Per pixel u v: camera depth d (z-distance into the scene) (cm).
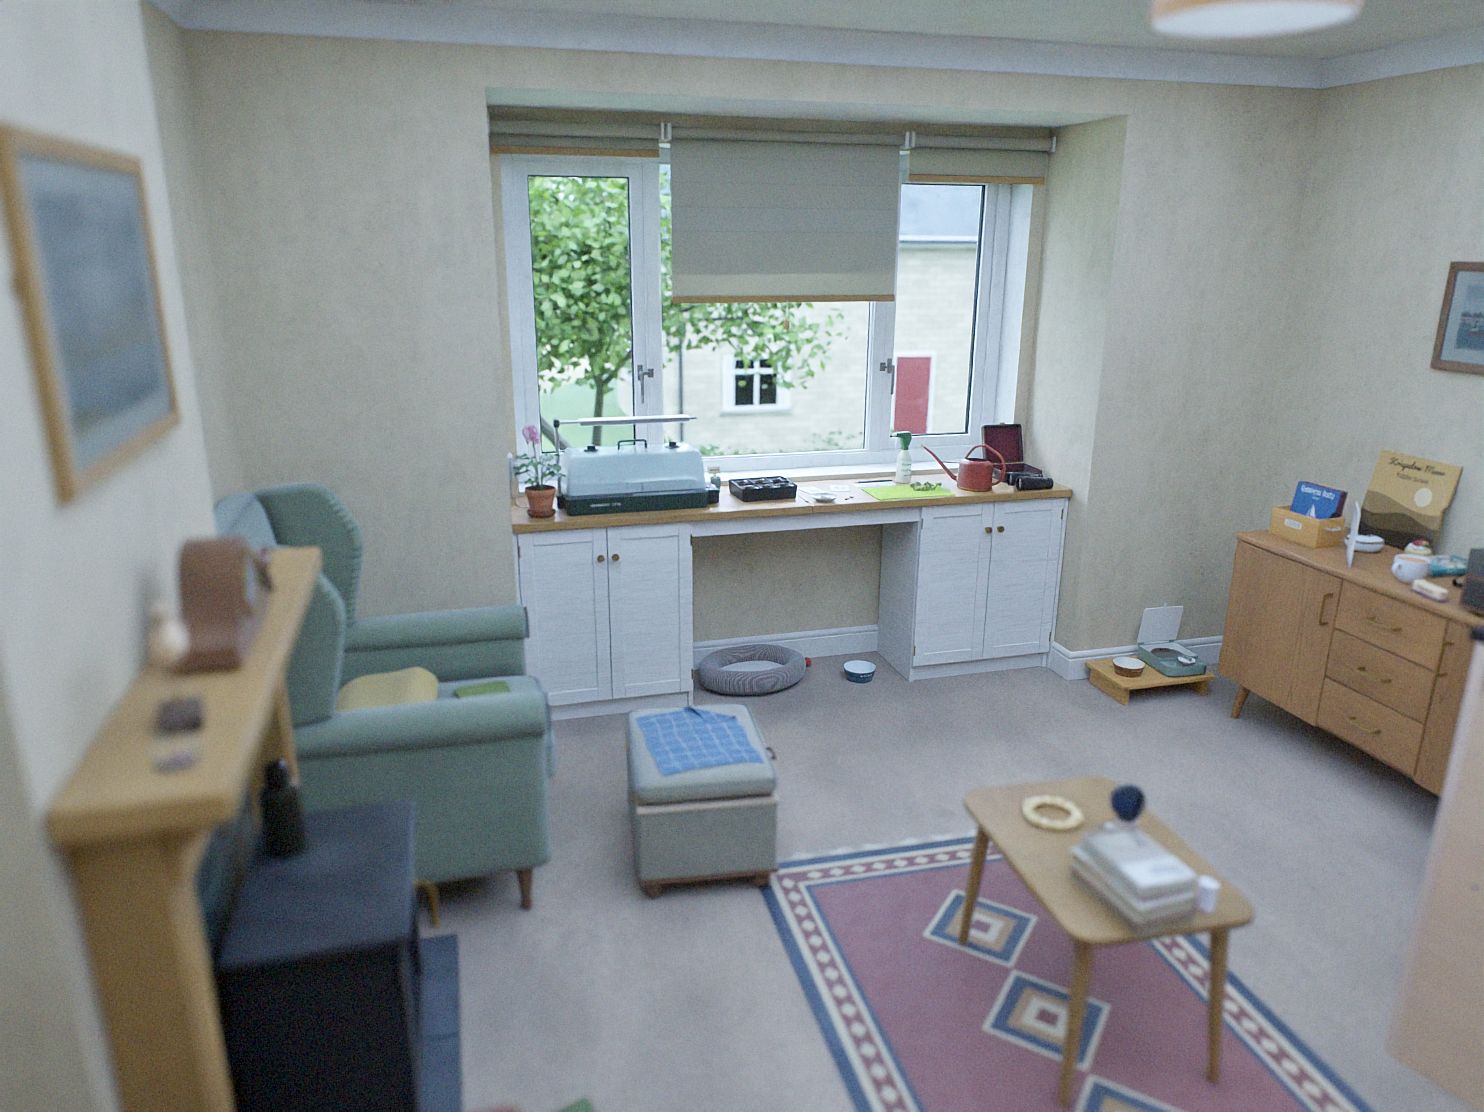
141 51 192.1
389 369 324.3
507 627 317.9
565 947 265.0
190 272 273.7
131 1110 141.3
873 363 437.6
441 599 349.5
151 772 131.6
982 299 444.6
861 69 336.9
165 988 137.6
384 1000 178.8
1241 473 423.3
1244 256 394.8
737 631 437.9
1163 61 359.4
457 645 316.0
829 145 387.5
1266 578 365.8
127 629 159.2
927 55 338.9
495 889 288.4
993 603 423.4
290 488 294.3
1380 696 323.5
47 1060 130.2
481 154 313.9
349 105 300.9
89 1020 132.7
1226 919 208.3
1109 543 415.7
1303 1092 220.7
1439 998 220.3
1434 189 342.7
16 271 126.3
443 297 322.6
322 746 244.8
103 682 147.0
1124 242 379.7
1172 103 369.3
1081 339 402.9
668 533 377.3
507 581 353.8
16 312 126.8
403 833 204.1
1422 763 310.9
